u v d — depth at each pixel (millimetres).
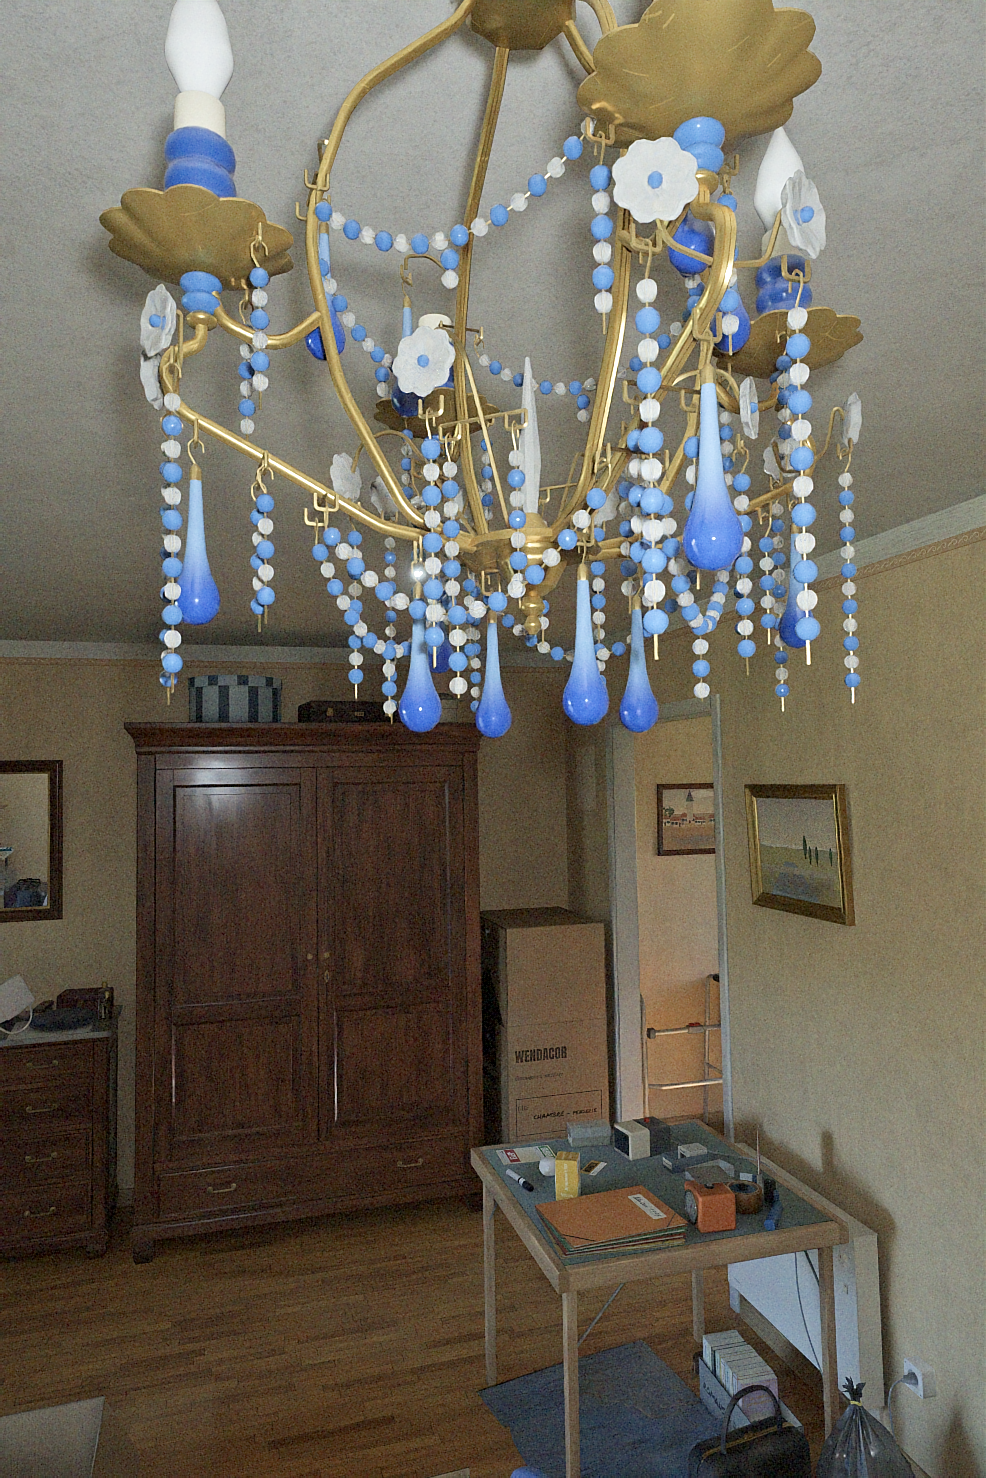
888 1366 2582
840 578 2761
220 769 3891
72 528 2406
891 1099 2562
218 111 479
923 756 2441
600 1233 2373
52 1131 3738
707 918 5110
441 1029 4092
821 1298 2495
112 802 4303
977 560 2270
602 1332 3202
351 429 1759
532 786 4871
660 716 3855
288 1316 3331
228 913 3872
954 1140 2346
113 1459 2318
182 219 449
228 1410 2845
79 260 1184
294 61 864
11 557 2700
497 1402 2856
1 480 2023
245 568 2881
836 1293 2636
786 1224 2474
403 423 699
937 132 976
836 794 2713
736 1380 2674
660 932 5028
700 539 357
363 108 925
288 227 1119
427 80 890
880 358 1500
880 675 2597
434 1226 3973
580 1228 2400
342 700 4621
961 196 1085
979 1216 2272
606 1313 3314
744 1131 3270
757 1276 3017
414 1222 4012
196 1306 3408
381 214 1096
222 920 3864
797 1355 2960
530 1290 3468
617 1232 2376
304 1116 3910
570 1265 2282
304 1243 3850
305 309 1312
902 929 2517
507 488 2131
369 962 4021
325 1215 4093
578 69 880
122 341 1399
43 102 912
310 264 498
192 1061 3802
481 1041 4136
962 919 2317
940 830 2385
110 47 846
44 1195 3719
